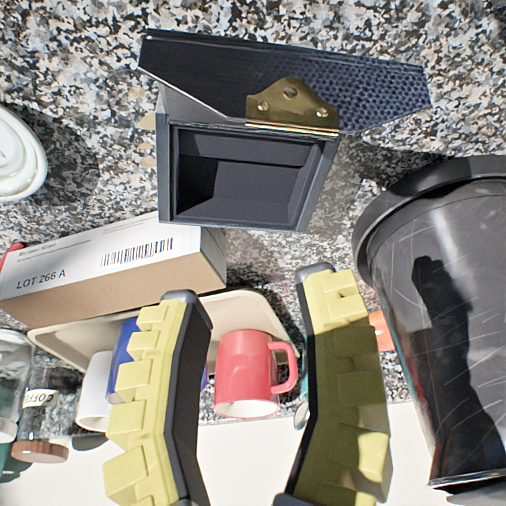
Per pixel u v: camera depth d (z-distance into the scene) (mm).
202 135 272
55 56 250
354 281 133
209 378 631
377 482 96
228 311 497
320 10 234
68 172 325
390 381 552
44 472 642
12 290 360
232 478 560
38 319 385
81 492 608
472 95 279
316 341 123
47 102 275
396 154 319
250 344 515
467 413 256
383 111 149
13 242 392
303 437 105
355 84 151
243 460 569
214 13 234
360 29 243
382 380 108
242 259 422
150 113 286
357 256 383
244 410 539
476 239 294
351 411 105
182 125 256
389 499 493
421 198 330
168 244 332
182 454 114
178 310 147
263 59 149
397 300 325
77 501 601
